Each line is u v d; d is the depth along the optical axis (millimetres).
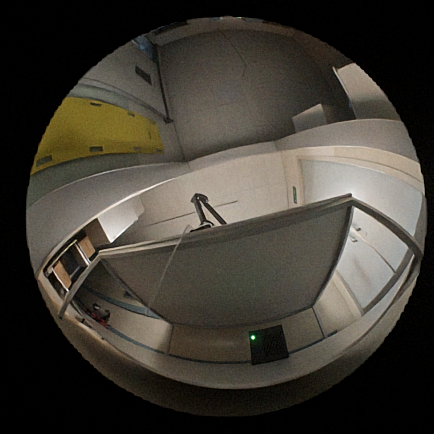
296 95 1453
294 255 576
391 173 220
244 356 722
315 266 633
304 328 805
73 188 192
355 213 776
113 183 424
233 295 721
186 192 2414
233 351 808
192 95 1554
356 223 776
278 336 493
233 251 552
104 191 366
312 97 1396
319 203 455
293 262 599
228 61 1113
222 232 484
